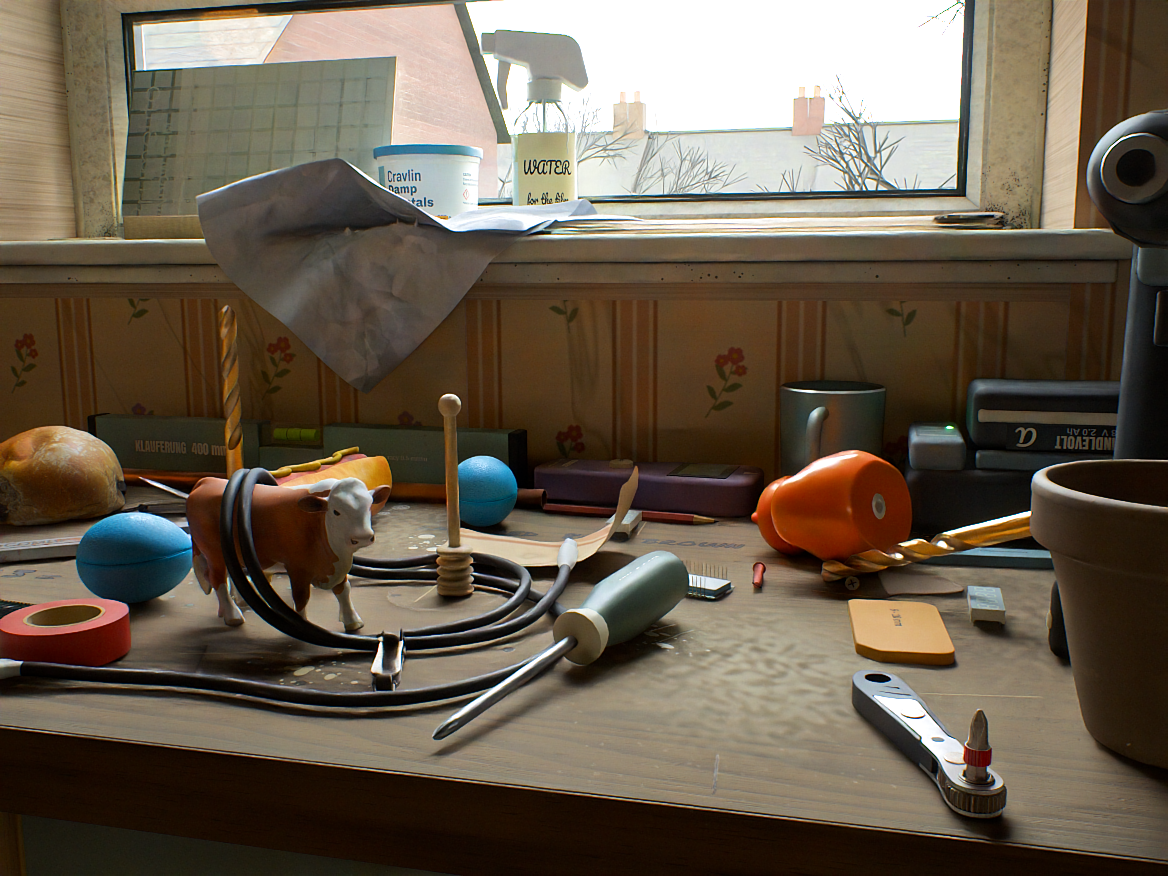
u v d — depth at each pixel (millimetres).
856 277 868
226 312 801
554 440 959
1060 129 916
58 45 1235
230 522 550
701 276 897
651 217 1114
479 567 692
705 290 910
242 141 1199
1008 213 1028
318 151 1181
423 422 987
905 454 888
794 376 900
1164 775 410
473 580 648
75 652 514
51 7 1223
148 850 485
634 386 934
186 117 1220
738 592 637
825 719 462
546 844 405
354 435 928
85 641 516
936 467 748
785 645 550
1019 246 814
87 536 604
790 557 711
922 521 750
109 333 1054
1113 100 813
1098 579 404
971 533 585
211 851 477
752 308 900
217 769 436
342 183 962
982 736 377
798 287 891
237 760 433
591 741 442
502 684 468
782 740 442
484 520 776
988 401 743
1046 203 982
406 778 416
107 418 996
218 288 1021
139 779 446
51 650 510
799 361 897
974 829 373
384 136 1163
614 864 400
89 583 601
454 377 973
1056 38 957
